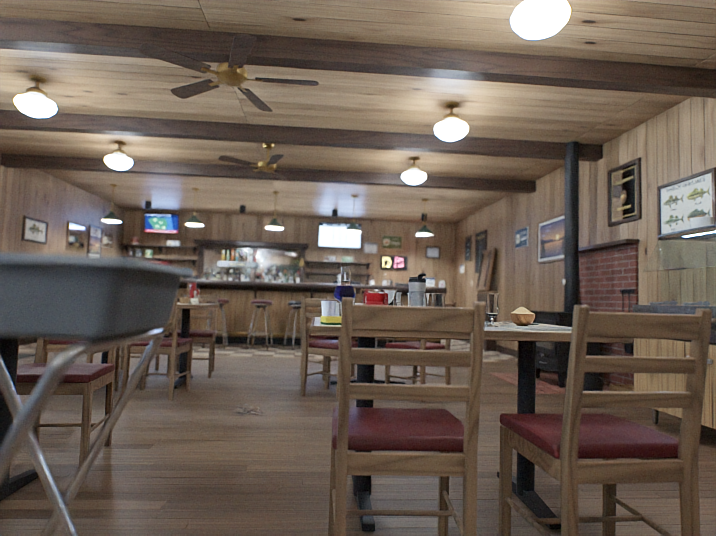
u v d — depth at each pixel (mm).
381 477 2309
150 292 877
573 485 1313
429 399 1352
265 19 3179
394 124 5022
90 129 4989
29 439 1027
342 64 3436
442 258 11293
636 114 4551
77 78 4151
